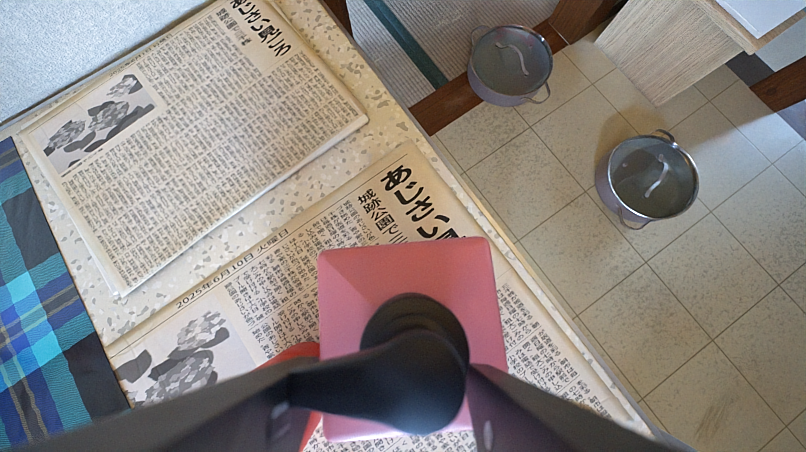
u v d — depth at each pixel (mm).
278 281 245
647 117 1020
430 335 63
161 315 241
